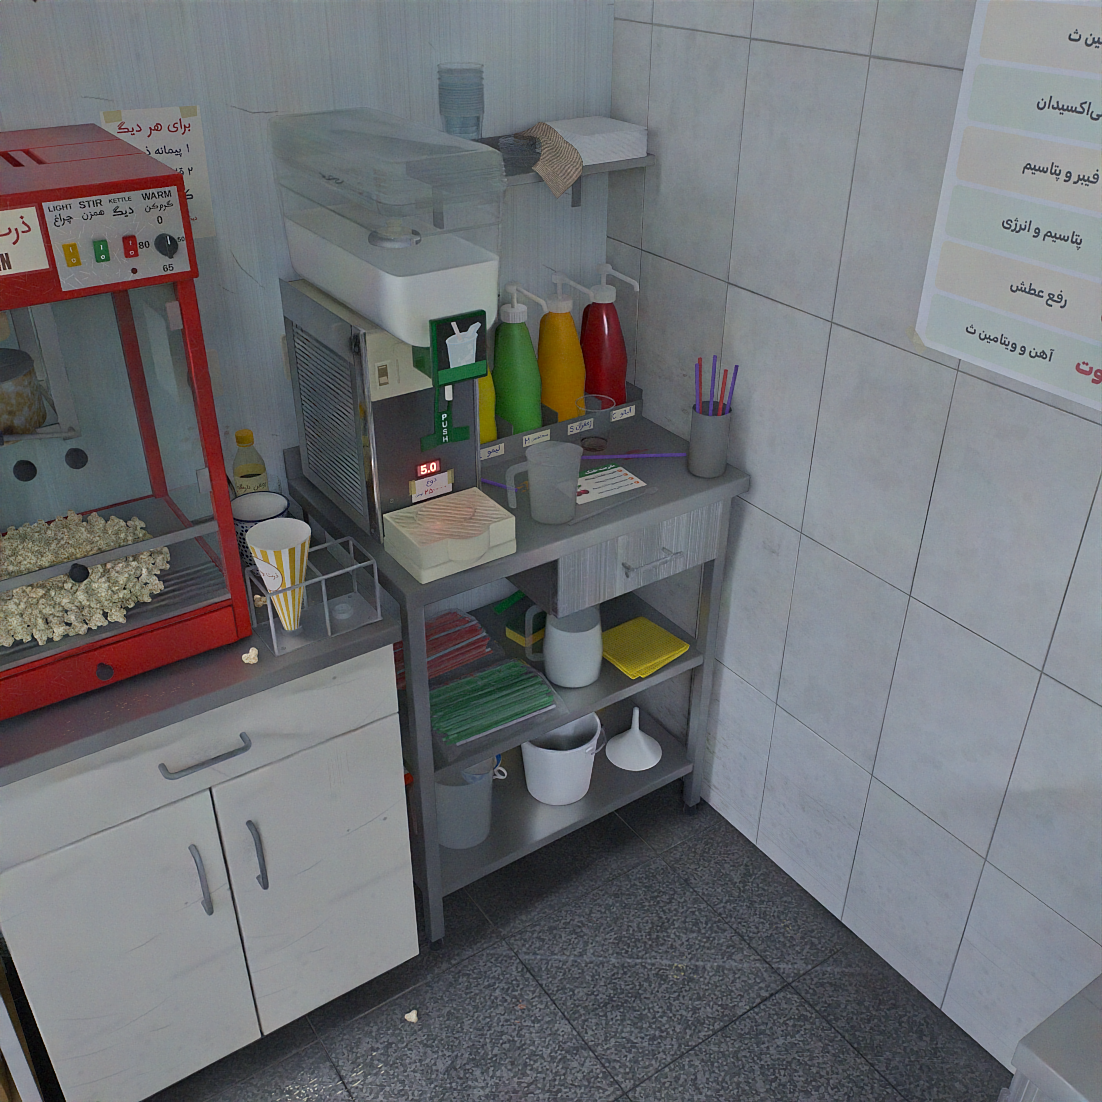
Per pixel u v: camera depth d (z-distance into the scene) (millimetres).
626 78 2056
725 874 2374
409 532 1736
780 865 2386
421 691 1858
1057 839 1737
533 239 2151
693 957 2189
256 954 1836
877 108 1619
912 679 1898
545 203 2131
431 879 2090
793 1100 1932
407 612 1765
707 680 2323
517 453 2111
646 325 2224
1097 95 1345
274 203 1828
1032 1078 1028
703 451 2023
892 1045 2026
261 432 1998
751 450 2070
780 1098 1935
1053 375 1503
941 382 1667
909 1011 2087
